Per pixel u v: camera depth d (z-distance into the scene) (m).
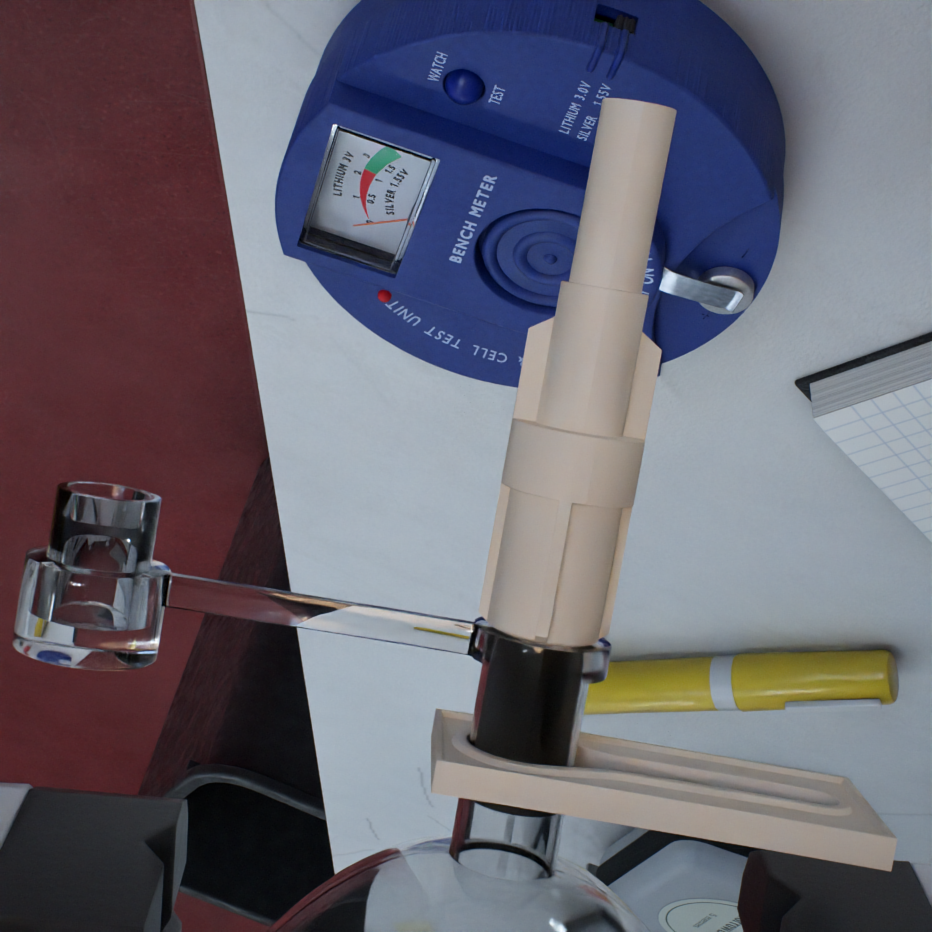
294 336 0.435
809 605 0.488
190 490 2.139
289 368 0.445
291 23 0.355
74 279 1.856
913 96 0.342
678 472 0.451
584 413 0.099
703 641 0.513
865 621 0.490
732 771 0.109
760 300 0.395
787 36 0.336
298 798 1.609
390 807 0.643
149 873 0.102
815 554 0.469
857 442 0.411
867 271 0.382
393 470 0.473
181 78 1.600
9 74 1.637
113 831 0.106
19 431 2.103
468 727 0.107
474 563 0.502
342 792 0.640
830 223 0.372
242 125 0.380
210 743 1.658
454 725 0.108
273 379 0.450
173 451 2.079
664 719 0.554
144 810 0.108
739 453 0.440
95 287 1.860
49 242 1.816
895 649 0.498
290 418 0.462
